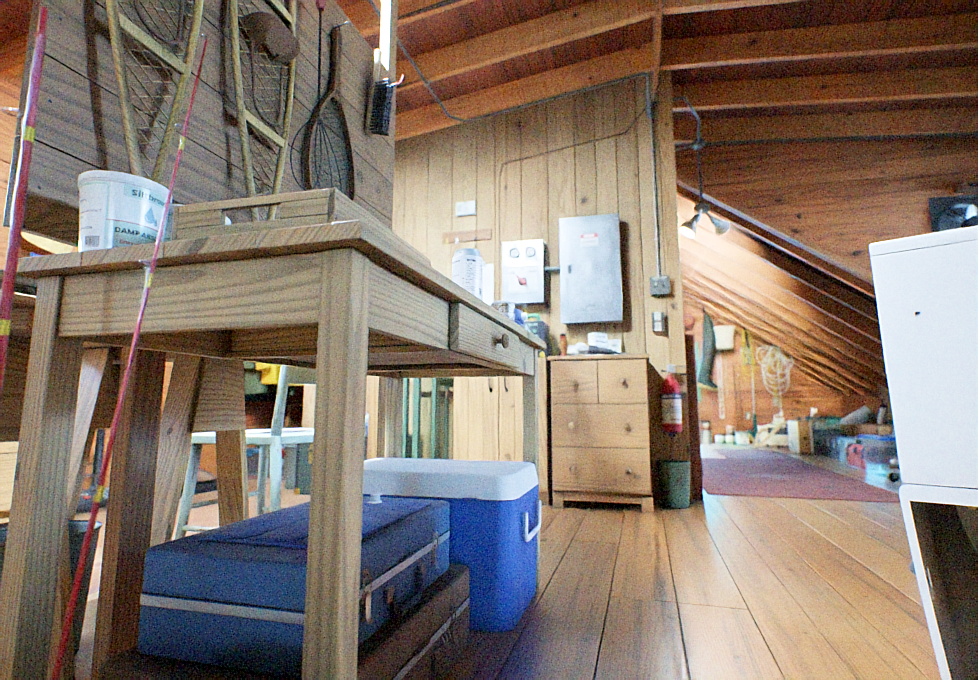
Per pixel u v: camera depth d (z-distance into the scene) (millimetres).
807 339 6249
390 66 2047
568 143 3498
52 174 825
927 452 862
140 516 968
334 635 568
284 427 4634
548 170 3513
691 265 6286
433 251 3673
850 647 1185
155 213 792
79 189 782
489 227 3578
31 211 794
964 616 1106
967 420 834
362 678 751
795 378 7775
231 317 671
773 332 6786
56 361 752
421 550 1047
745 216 4203
